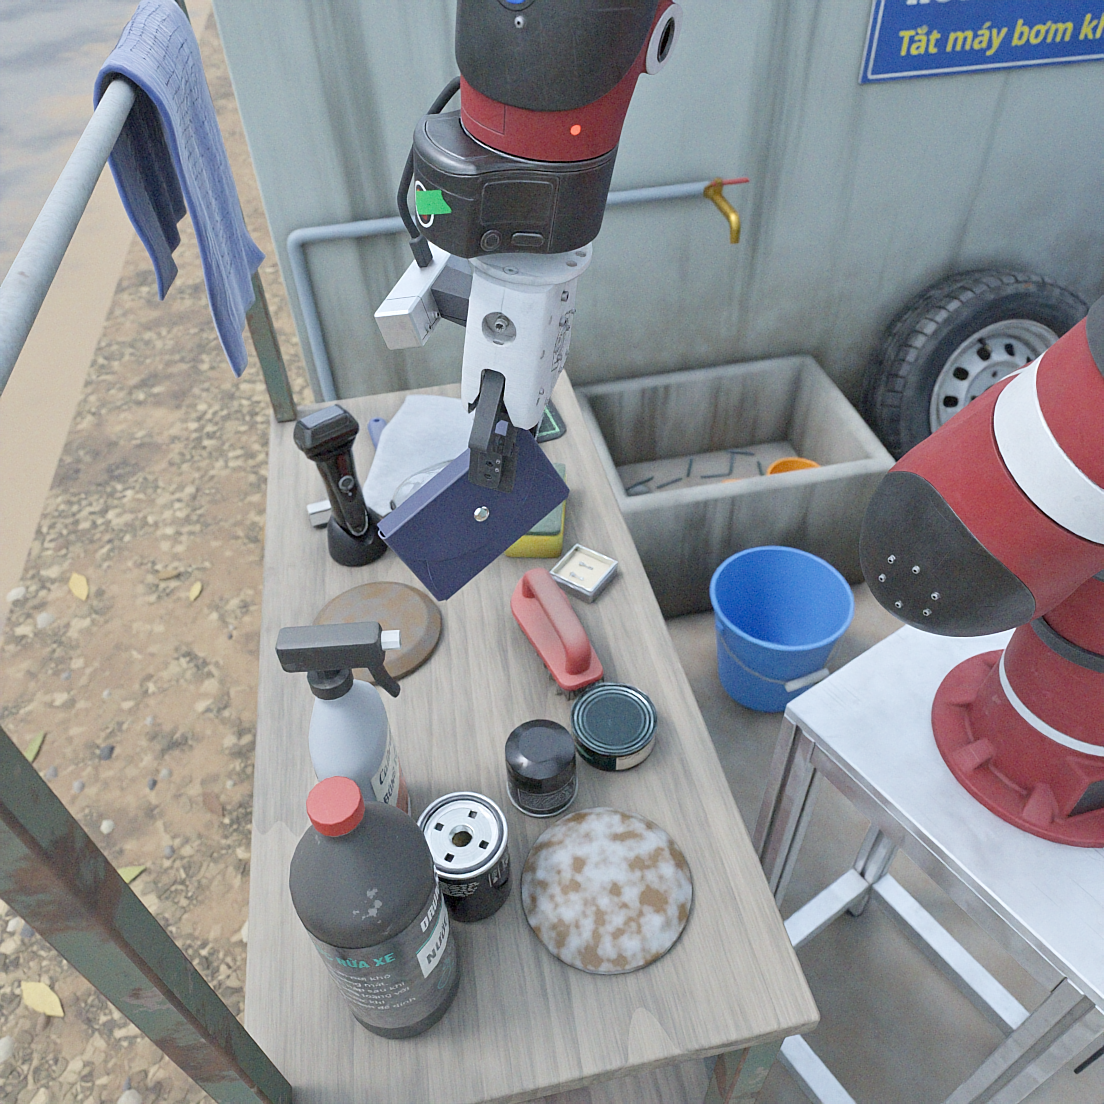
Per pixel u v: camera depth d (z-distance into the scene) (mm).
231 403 2723
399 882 555
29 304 440
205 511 2357
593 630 984
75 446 2590
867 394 2120
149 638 2038
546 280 485
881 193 1908
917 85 1762
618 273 1914
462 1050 680
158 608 2106
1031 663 718
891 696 857
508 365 510
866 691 862
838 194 1890
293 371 2842
